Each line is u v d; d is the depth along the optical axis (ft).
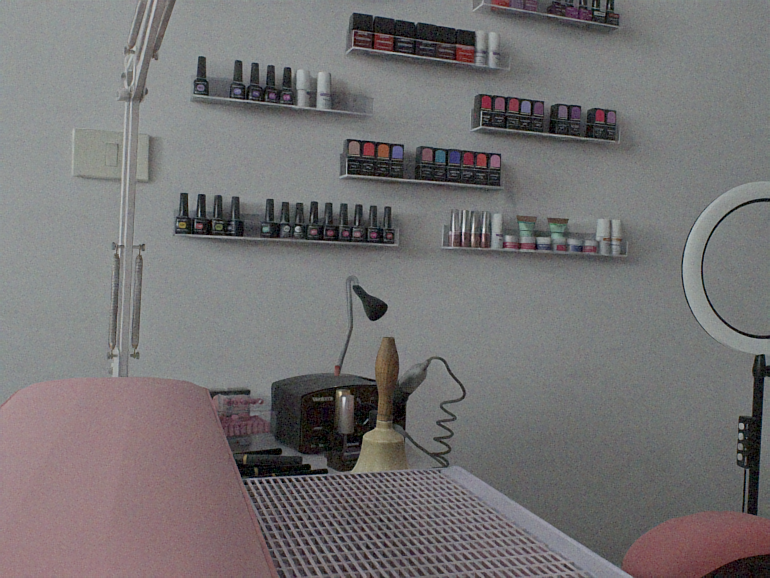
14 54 3.833
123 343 3.020
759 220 5.537
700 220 4.417
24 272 3.886
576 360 5.045
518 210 4.853
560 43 4.912
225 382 4.257
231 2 4.190
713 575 2.765
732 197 4.429
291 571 1.185
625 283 5.156
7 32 3.818
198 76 4.057
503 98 4.652
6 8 3.813
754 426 4.469
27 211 3.880
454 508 1.514
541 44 4.865
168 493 0.929
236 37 4.206
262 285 4.308
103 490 0.914
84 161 3.937
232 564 0.755
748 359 5.551
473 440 4.804
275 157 4.306
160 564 0.713
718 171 5.392
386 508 1.498
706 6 5.301
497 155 4.644
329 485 1.635
